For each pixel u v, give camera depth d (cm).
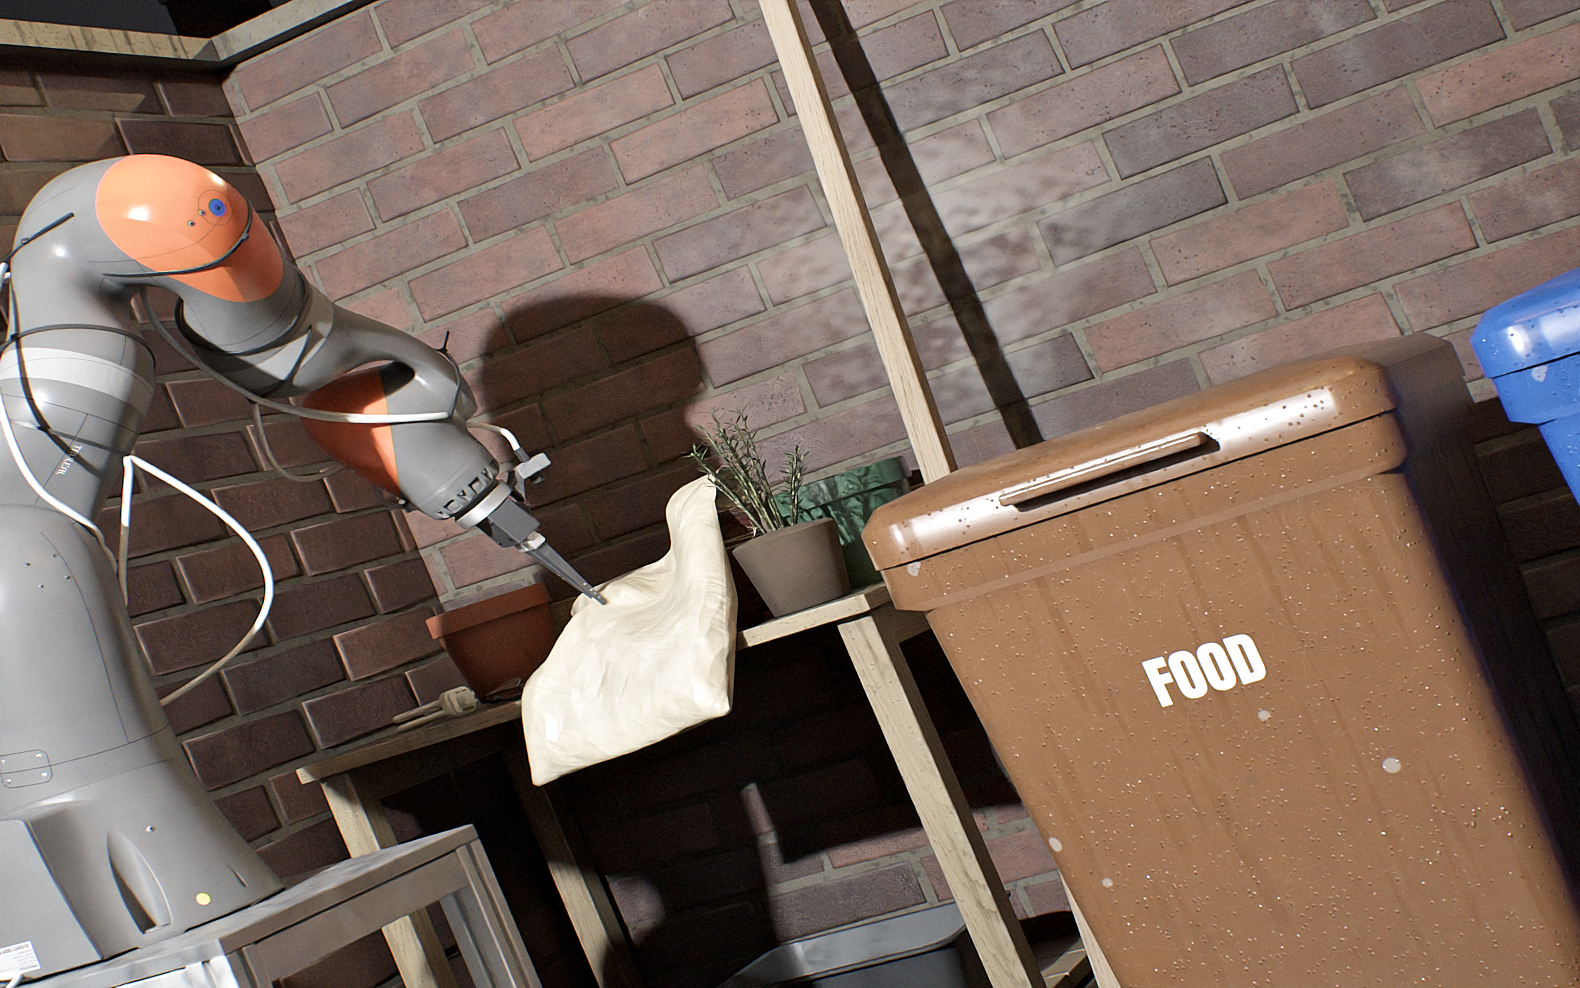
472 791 311.1
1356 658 206.8
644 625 260.6
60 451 221.6
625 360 307.5
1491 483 270.2
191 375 294.9
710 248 301.2
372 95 316.2
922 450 268.0
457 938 223.7
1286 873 212.4
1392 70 268.6
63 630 209.6
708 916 312.8
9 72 287.1
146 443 282.4
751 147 297.8
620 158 304.2
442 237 314.8
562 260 309.2
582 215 307.2
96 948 203.3
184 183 227.5
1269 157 274.8
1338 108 271.5
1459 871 207.4
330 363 246.8
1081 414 286.4
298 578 297.5
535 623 300.3
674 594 264.0
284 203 323.4
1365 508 204.1
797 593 259.5
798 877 307.6
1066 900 294.5
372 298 320.0
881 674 253.5
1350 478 203.5
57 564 210.8
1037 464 212.2
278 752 281.2
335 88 318.1
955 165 288.4
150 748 214.4
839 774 303.6
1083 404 286.2
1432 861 208.0
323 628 297.8
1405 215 270.3
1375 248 271.6
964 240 289.4
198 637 276.8
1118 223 282.0
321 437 256.9
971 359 290.9
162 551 277.7
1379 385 201.8
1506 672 213.1
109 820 210.0
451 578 320.7
